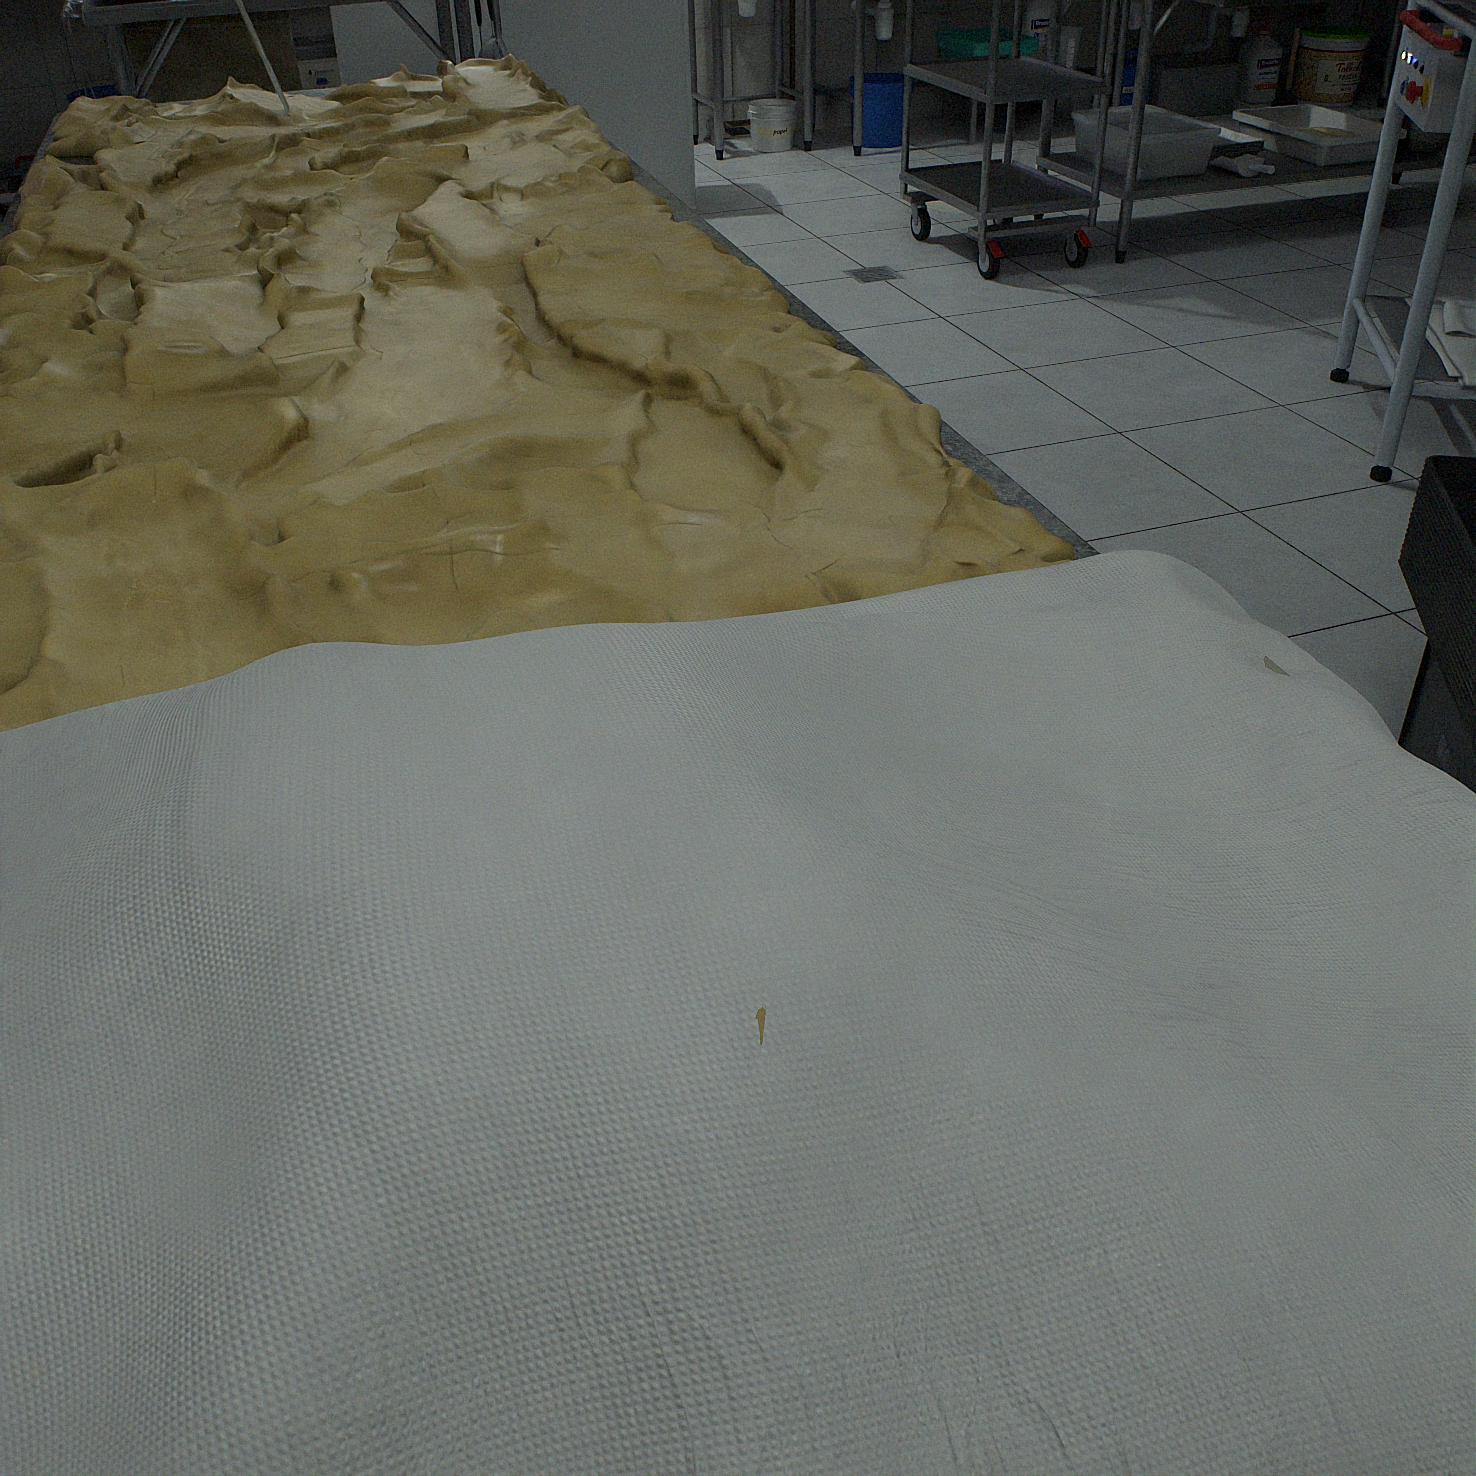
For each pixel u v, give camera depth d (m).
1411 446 3.117
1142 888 0.458
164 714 0.468
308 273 1.397
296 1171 0.290
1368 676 2.333
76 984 0.354
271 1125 0.301
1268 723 0.557
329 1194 0.284
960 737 0.534
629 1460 0.278
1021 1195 0.318
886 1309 0.303
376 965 0.314
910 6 4.216
